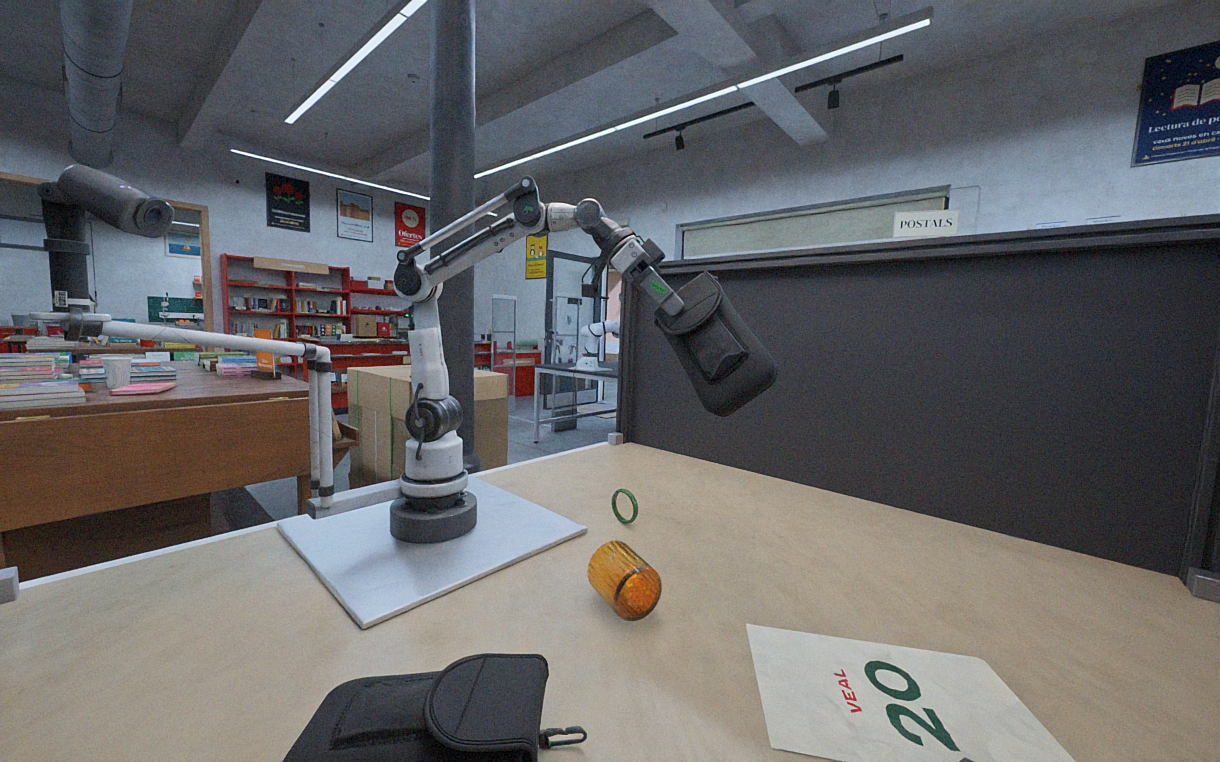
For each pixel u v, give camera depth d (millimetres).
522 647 571
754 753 438
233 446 1603
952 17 3352
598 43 3704
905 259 1035
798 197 4826
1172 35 3143
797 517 1006
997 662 573
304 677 512
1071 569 816
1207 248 763
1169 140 3166
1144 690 535
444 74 1663
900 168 4216
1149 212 3248
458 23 1658
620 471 1286
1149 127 3222
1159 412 807
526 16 3499
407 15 2780
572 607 656
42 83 4799
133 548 1712
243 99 5002
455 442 855
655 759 429
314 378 748
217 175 6000
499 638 586
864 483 1126
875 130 4333
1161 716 498
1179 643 622
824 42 3688
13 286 7812
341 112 5236
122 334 536
